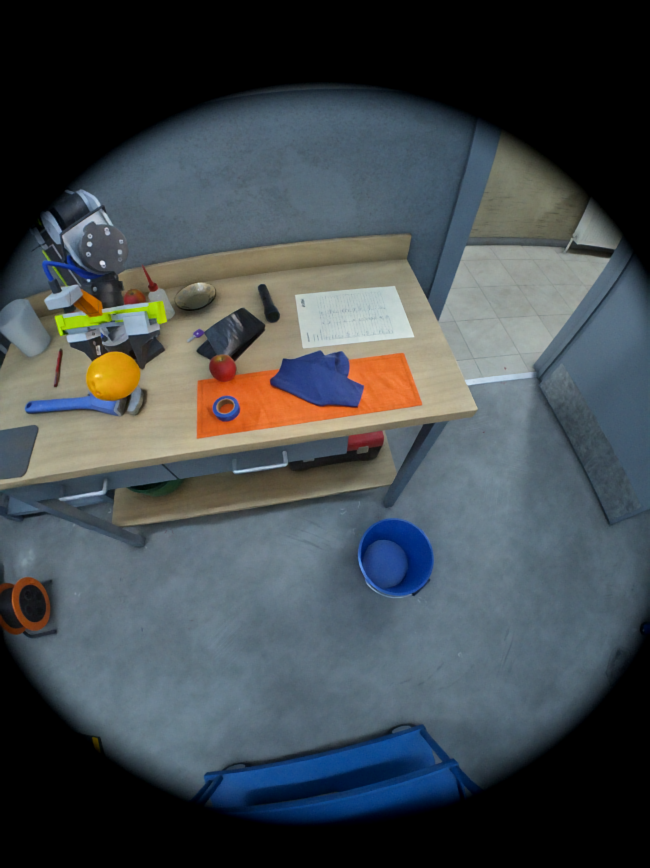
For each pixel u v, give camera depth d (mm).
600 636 1264
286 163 706
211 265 903
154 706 1182
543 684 1198
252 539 1485
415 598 1370
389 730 1152
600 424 1457
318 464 1375
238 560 1445
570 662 1227
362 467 1397
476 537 1479
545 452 1665
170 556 1451
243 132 624
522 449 1674
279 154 685
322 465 1394
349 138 672
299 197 788
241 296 914
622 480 1374
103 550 1459
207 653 1278
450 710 1177
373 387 768
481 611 1340
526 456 1656
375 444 1281
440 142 692
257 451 789
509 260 2403
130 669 1241
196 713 1177
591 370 1449
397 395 758
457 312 2119
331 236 902
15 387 791
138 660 1258
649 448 1205
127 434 720
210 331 781
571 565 1410
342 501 1560
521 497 1559
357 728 1158
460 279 2276
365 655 1276
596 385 1438
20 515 1502
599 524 1490
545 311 2145
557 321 2104
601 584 1364
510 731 1125
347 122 636
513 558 1434
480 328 2056
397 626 1323
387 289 922
